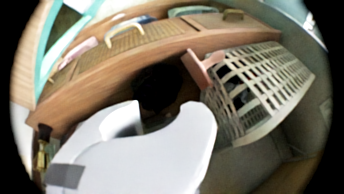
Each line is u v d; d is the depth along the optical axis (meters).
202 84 0.181
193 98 0.388
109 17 0.579
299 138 0.231
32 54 0.054
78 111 0.234
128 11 0.602
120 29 0.203
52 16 0.058
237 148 0.361
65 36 0.243
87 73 0.170
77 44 0.437
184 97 0.361
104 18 0.568
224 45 0.221
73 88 0.174
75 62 0.239
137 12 0.452
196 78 0.174
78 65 0.222
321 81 0.111
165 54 0.200
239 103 0.344
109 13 0.584
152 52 0.187
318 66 0.112
